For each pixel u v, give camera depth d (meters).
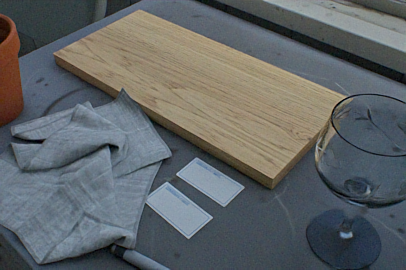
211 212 0.496
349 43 0.702
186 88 0.635
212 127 0.572
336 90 0.656
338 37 0.710
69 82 0.684
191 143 0.578
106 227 0.471
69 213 0.492
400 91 0.651
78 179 0.500
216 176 0.534
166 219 0.489
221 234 0.474
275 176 0.508
